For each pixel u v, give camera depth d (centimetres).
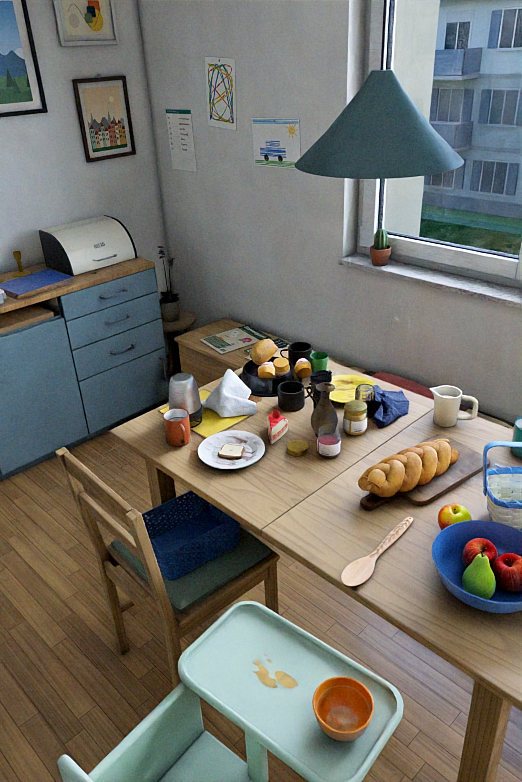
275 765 183.0
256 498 170.9
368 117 133.1
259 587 241.7
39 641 224.3
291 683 124.6
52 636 225.9
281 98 277.6
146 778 124.3
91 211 338.7
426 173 129.7
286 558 254.5
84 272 309.7
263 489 174.2
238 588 187.0
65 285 294.8
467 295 244.4
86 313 303.2
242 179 313.4
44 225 323.0
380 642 217.9
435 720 192.9
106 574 199.6
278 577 245.7
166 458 189.1
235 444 193.3
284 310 327.2
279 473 180.3
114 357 323.1
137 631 226.1
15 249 316.4
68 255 303.1
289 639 133.7
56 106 308.1
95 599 240.0
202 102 313.4
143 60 332.2
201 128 320.8
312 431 198.8
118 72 324.7
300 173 285.5
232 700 122.1
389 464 165.0
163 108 335.9
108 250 316.1
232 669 128.0
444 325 261.0
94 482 161.4
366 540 155.1
